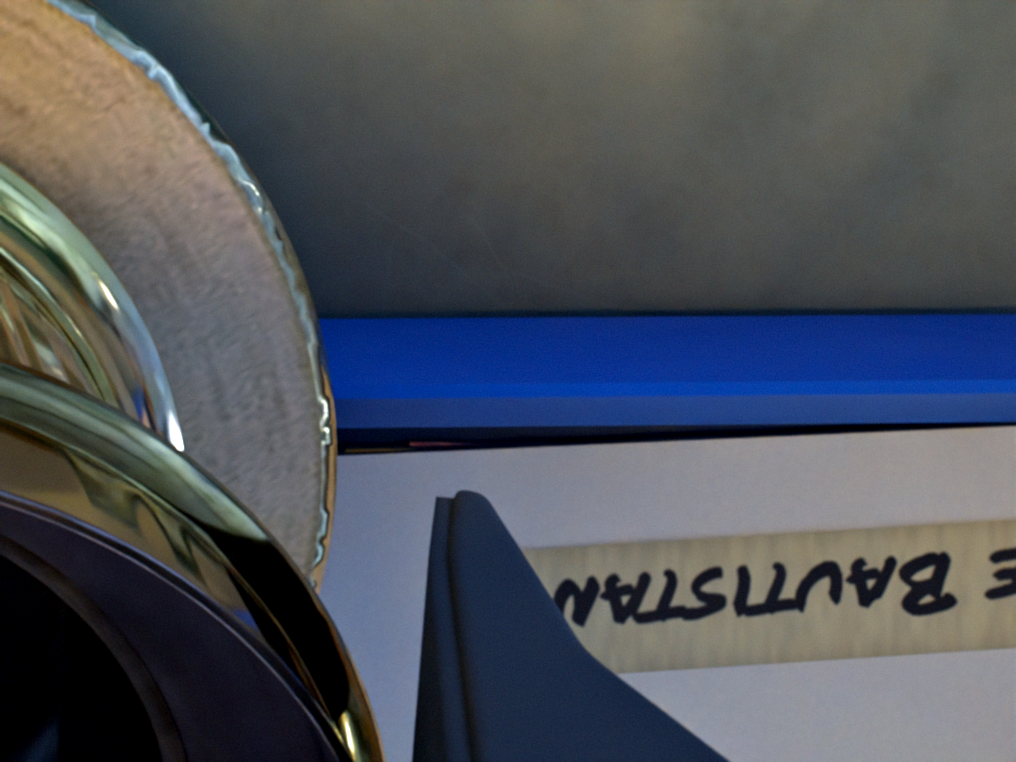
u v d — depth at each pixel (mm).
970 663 250
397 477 241
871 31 240
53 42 185
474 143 241
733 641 247
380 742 135
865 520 245
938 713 251
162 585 132
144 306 193
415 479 241
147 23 236
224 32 236
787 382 219
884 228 245
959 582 247
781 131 242
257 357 197
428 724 106
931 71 241
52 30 184
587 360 225
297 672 121
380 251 243
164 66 189
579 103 240
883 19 240
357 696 133
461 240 243
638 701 97
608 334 235
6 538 132
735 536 245
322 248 243
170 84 189
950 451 244
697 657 247
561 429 245
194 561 120
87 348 184
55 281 184
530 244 244
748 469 243
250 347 197
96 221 190
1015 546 246
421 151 241
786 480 243
